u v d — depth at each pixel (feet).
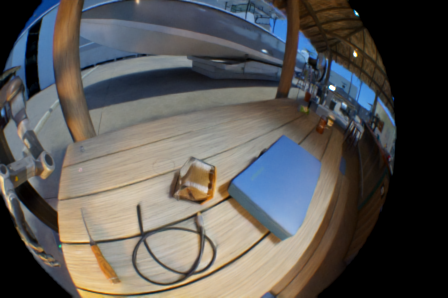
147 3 5.312
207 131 1.821
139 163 1.303
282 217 0.716
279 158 1.223
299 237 0.642
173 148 1.521
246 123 2.062
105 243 0.598
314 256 0.777
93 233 0.626
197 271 0.552
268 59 13.035
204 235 0.772
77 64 1.390
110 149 1.415
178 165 1.329
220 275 0.518
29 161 0.536
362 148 4.101
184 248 0.700
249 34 9.805
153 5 5.592
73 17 0.749
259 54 11.949
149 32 7.399
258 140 1.727
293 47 3.544
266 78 18.848
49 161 0.939
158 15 6.350
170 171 1.289
